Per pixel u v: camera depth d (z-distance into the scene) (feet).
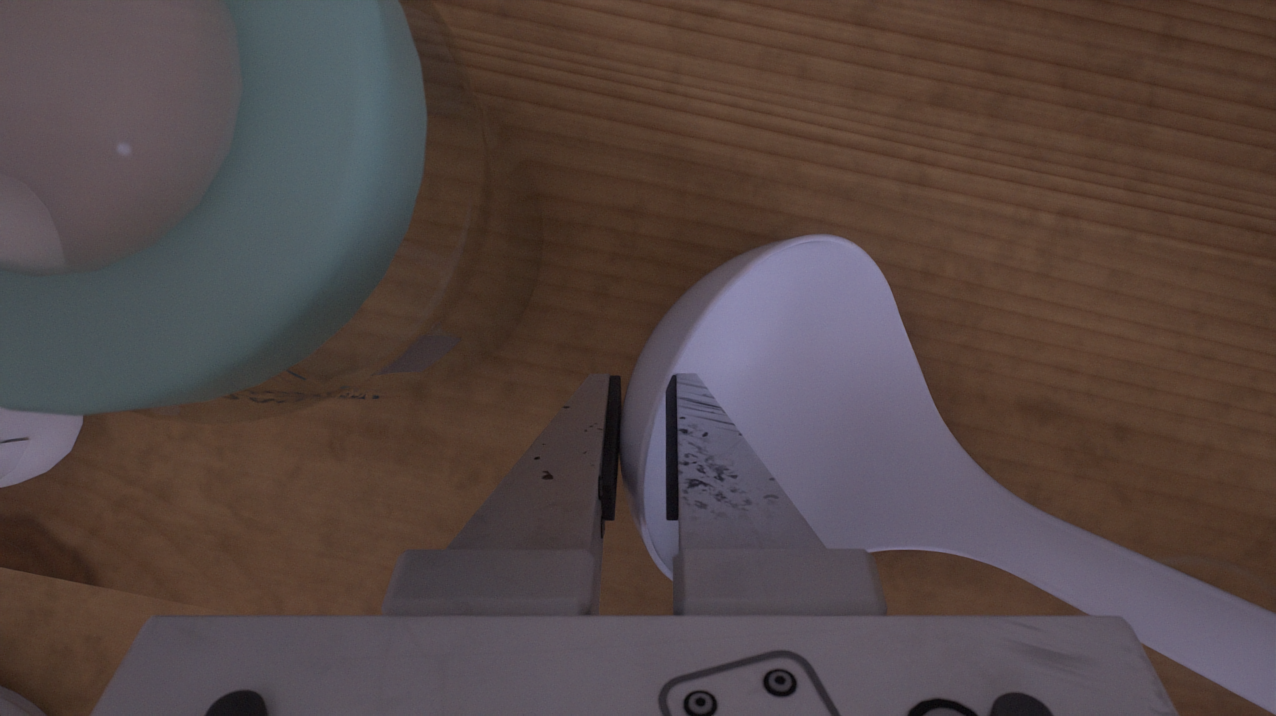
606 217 0.671
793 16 0.669
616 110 0.670
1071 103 0.670
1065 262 0.672
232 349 0.291
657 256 0.672
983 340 0.673
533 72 0.669
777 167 0.671
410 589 0.407
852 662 0.346
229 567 0.676
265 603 0.676
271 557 0.676
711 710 0.330
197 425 0.674
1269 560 0.676
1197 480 0.675
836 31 0.669
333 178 0.288
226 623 0.369
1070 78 0.670
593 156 0.670
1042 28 0.669
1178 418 0.674
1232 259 0.672
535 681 0.342
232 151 0.285
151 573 0.676
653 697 0.335
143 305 0.287
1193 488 0.675
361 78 0.288
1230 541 0.676
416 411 0.674
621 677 0.343
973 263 0.672
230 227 0.287
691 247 0.672
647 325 0.673
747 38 0.669
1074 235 0.672
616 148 0.670
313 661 0.353
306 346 0.332
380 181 0.298
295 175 0.287
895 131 0.670
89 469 0.674
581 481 0.489
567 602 0.400
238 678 0.347
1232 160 0.671
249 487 0.675
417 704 0.336
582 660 0.350
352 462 0.674
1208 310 0.673
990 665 0.343
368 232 0.305
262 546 0.676
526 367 0.673
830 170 0.671
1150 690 0.333
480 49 0.669
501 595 0.403
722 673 0.343
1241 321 0.673
